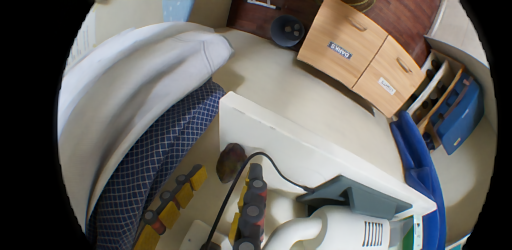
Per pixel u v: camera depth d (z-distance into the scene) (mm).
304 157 140
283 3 794
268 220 206
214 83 231
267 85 488
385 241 100
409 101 864
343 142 429
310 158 138
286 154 146
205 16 692
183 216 155
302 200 207
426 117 533
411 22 457
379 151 491
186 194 91
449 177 346
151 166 107
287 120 137
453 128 285
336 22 396
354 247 96
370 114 729
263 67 584
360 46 424
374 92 527
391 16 534
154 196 109
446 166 418
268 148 149
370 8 582
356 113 635
